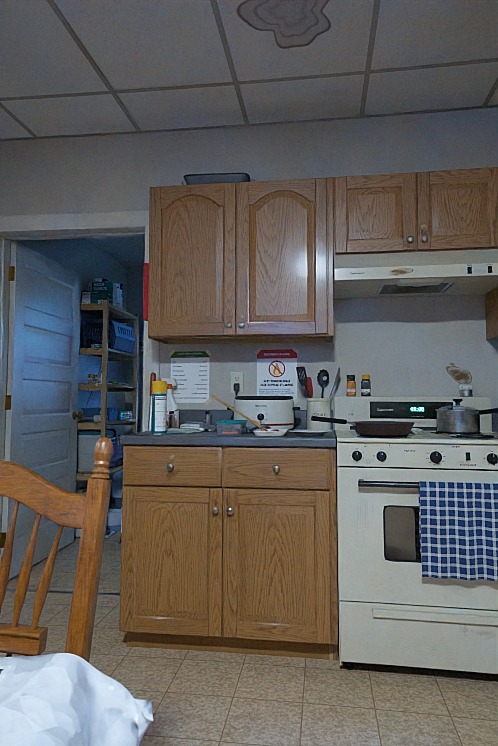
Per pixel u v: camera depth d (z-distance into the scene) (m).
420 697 1.972
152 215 2.668
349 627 2.099
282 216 2.580
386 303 2.803
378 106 2.782
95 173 3.068
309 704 1.918
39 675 0.422
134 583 2.263
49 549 3.667
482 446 2.078
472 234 2.457
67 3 2.084
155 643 2.341
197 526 2.240
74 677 0.430
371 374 2.790
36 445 3.499
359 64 2.435
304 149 2.913
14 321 3.249
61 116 2.885
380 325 2.800
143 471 2.284
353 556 2.109
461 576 1.991
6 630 0.899
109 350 4.234
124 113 2.850
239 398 2.611
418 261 2.397
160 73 2.504
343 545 2.117
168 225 2.655
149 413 2.867
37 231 3.106
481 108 2.800
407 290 2.658
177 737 1.736
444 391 2.736
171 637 2.333
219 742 1.711
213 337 2.618
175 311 2.622
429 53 2.369
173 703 1.923
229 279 2.595
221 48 2.326
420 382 2.755
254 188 2.606
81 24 2.195
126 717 0.464
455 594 2.051
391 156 2.847
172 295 2.629
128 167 3.043
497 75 2.529
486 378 2.713
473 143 2.795
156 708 1.894
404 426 2.164
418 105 2.773
